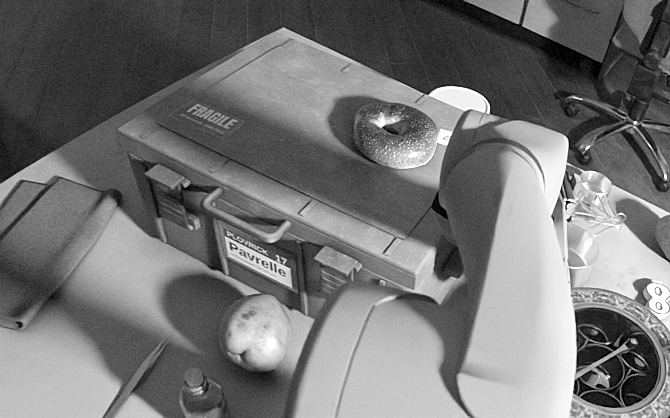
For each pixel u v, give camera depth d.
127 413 0.491
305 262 0.573
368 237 0.547
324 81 0.681
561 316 0.175
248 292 0.633
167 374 0.533
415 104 0.710
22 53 1.780
